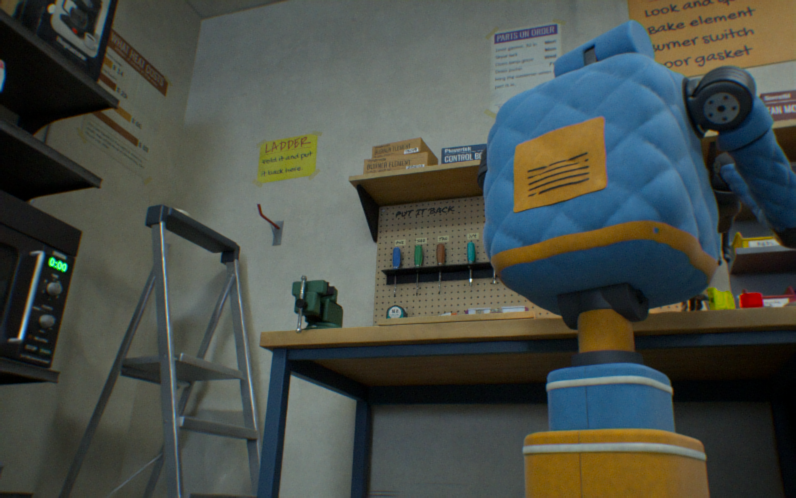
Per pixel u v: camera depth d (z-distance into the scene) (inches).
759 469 80.30
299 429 101.59
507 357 74.94
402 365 81.63
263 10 136.30
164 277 92.72
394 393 95.12
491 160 53.75
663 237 43.72
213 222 121.20
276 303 110.79
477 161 95.94
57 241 79.96
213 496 83.49
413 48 120.11
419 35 120.70
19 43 79.38
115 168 113.69
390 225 107.76
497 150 53.32
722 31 101.45
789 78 95.74
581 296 49.15
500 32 115.03
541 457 44.06
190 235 105.61
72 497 99.64
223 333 112.14
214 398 108.34
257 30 134.84
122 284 113.04
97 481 104.43
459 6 120.01
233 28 137.36
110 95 89.47
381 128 116.24
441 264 100.52
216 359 110.81
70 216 103.59
